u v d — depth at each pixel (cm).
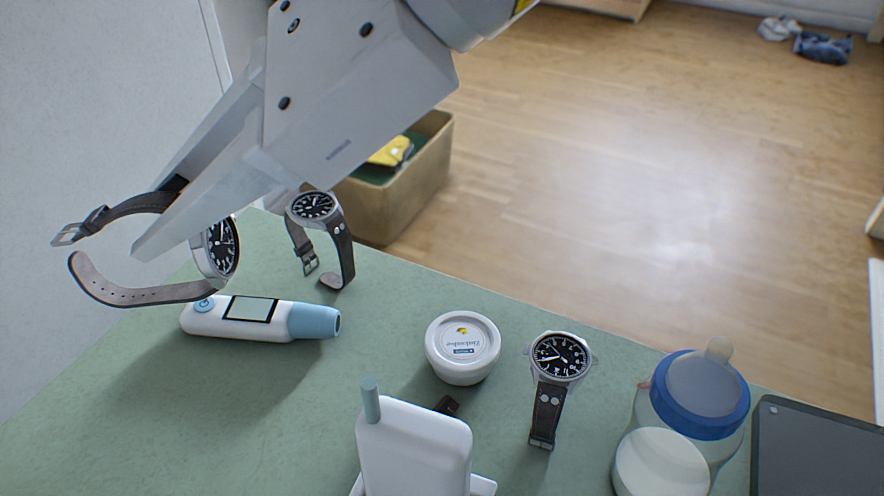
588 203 194.6
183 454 47.1
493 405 50.2
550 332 44.0
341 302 58.2
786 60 263.1
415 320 56.6
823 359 151.3
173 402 50.4
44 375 58.4
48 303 56.5
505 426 48.8
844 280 170.4
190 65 62.9
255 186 28.5
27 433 48.5
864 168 207.6
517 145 217.8
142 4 55.8
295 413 49.7
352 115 24.1
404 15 22.8
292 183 27.8
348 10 25.5
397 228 181.3
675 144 218.0
